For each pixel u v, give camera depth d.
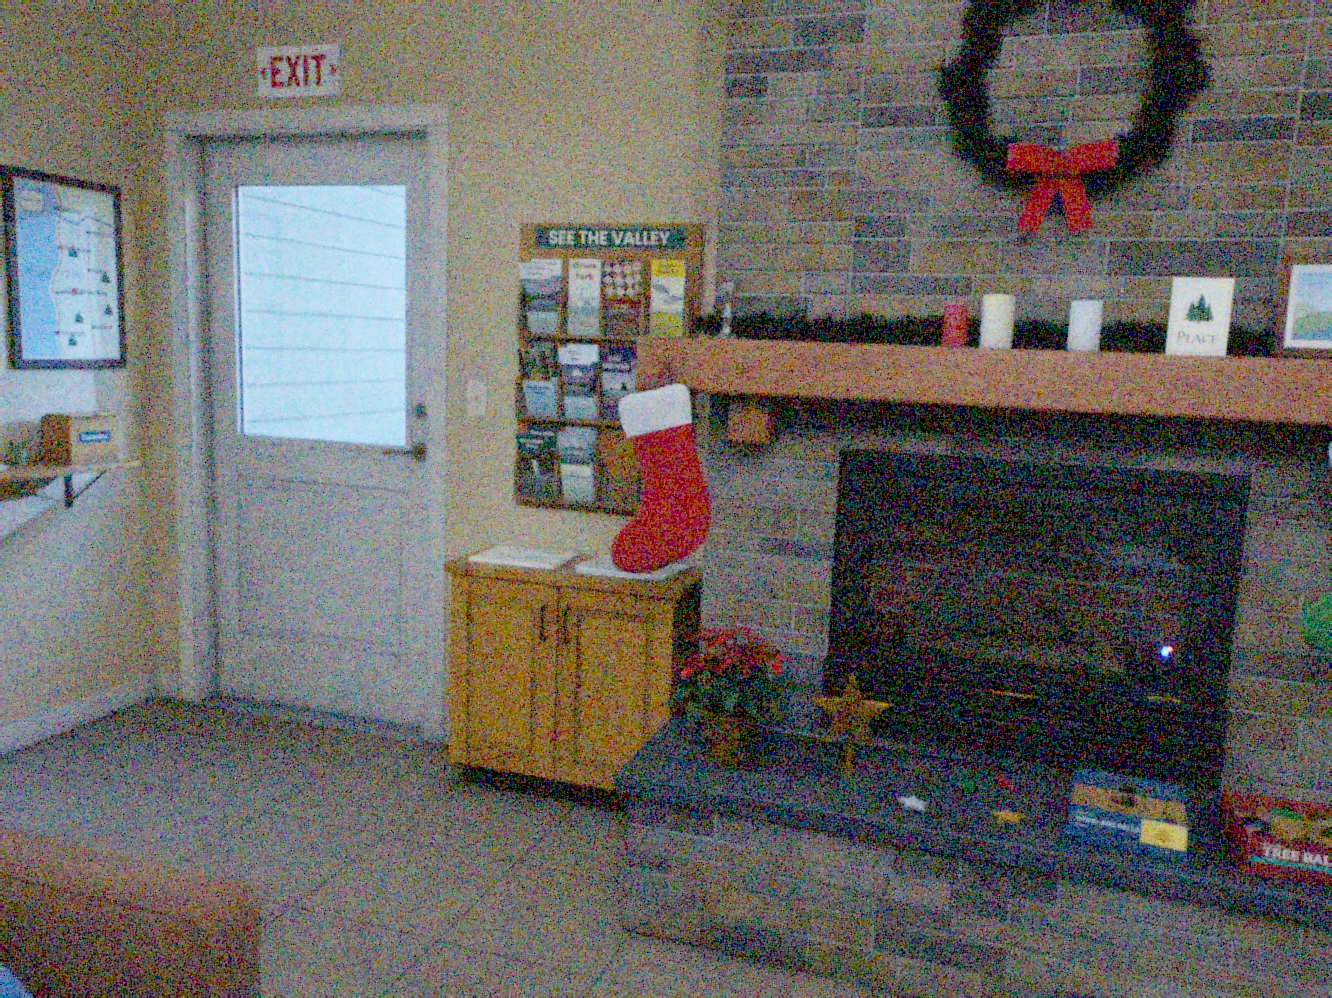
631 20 3.198
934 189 2.553
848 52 2.575
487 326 3.474
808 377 2.474
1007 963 2.312
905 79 2.544
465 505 3.582
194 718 3.888
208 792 3.281
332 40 3.527
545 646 3.188
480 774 3.399
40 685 3.630
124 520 3.902
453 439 3.566
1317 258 2.186
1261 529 2.417
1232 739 2.489
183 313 3.846
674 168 3.211
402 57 3.453
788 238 2.674
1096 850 2.236
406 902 2.690
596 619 3.125
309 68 3.557
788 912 2.455
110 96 3.706
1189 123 2.366
